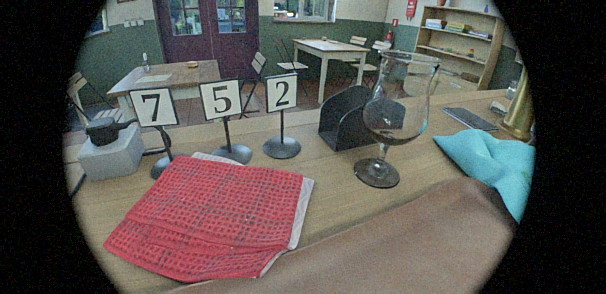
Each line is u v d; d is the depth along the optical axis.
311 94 3.340
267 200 0.250
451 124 0.486
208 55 3.428
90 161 0.255
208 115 0.288
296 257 0.187
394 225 0.229
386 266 0.193
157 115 0.264
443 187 0.267
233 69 3.716
